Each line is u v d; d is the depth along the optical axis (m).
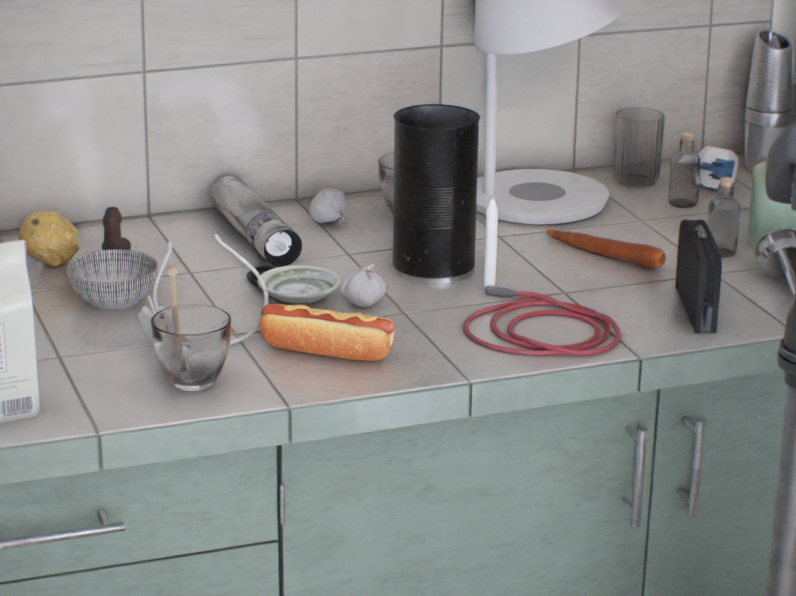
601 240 2.497
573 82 2.755
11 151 2.522
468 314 2.326
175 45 2.541
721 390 2.325
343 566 2.242
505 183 2.707
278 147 2.644
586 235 2.514
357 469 2.198
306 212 2.639
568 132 2.783
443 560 2.285
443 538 2.273
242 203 2.534
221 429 2.071
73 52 2.499
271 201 2.673
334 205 2.572
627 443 2.308
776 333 2.285
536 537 2.317
